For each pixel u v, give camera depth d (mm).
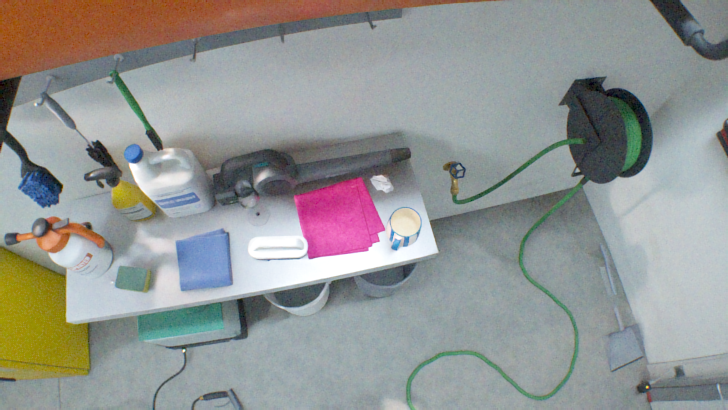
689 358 1442
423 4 393
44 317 1437
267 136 1103
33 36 281
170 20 324
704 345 1351
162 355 1755
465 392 1712
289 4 347
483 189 1854
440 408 1682
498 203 2097
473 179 1716
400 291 1920
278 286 1029
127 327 1804
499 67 1041
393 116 1155
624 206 1832
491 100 1183
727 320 1224
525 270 1935
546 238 2039
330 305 1888
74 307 980
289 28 755
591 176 1203
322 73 926
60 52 320
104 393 1652
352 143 1216
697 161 1318
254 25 376
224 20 350
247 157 989
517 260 1988
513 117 1304
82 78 707
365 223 1100
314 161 1132
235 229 1095
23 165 757
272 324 1842
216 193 1060
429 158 1445
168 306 997
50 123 810
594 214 2253
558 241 2032
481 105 1198
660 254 1611
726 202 1198
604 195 1984
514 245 2023
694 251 1395
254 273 1043
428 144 1350
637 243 1768
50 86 693
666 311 1594
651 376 1687
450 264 1979
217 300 1030
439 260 1988
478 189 1839
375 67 948
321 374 1748
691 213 1391
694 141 1316
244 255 1063
